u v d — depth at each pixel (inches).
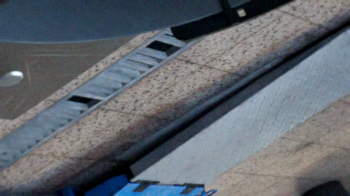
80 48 17.41
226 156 125.16
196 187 131.42
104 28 11.08
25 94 18.41
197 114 114.97
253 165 145.46
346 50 108.87
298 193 173.86
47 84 18.34
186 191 130.43
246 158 129.40
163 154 116.00
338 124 141.13
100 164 119.72
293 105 118.13
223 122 113.40
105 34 11.02
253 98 110.39
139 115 108.70
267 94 111.08
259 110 114.77
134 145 117.32
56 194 124.25
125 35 11.08
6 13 10.60
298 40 104.69
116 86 98.76
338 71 113.90
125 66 94.91
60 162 113.86
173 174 122.90
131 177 129.28
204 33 11.21
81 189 125.77
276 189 165.01
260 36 99.88
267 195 166.76
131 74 97.27
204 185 131.88
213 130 114.44
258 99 111.34
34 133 104.10
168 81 102.37
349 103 133.29
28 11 10.81
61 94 95.59
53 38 10.71
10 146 103.83
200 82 105.94
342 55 109.75
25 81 17.88
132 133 113.39
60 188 122.90
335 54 108.58
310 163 156.67
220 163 126.75
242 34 97.73
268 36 100.64
